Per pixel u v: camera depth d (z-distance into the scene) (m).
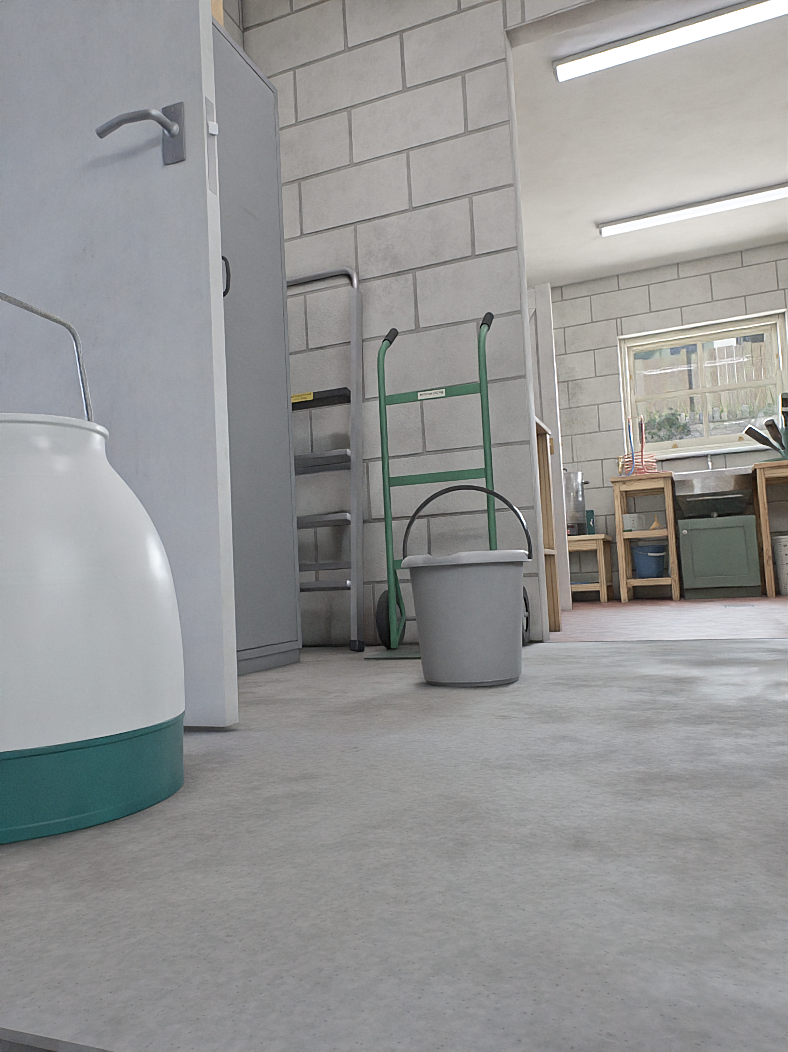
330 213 2.899
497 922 0.491
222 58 2.129
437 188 2.741
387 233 2.806
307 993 0.417
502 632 1.573
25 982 0.448
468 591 1.557
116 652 0.775
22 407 1.372
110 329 1.314
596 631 2.865
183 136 1.277
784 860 0.571
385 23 2.850
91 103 1.352
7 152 1.413
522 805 0.737
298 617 2.287
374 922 0.500
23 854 0.673
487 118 2.683
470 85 2.713
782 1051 0.349
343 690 1.611
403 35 2.820
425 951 0.457
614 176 4.603
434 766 0.909
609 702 1.294
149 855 0.652
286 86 2.999
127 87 1.326
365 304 2.826
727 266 5.822
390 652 2.371
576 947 0.453
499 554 1.555
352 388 2.691
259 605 2.089
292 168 2.972
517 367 2.599
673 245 5.626
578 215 5.074
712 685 1.427
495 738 1.050
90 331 1.328
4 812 0.707
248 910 0.529
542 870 0.573
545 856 0.601
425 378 2.723
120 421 1.297
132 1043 0.381
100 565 0.781
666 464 5.915
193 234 1.265
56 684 0.732
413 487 2.720
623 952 0.445
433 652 1.597
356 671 1.954
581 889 0.535
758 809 0.692
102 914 0.536
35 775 0.718
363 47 2.881
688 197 4.915
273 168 2.354
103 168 1.336
